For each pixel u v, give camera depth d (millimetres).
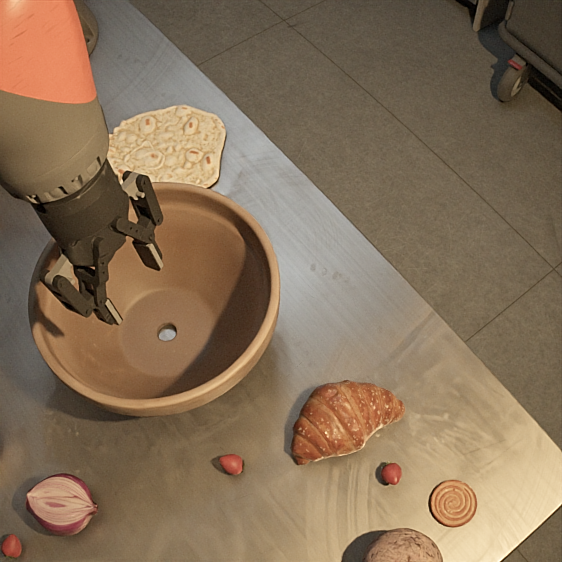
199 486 842
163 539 813
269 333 799
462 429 865
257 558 802
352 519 820
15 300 958
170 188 880
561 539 1600
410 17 2390
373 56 2302
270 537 813
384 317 936
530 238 1977
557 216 2009
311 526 817
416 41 2334
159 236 925
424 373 900
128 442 867
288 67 2284
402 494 831
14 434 873
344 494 834
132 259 931
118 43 1176
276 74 2270
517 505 819
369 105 2203
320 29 2364
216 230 902
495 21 2384
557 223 1998
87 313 659
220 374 768
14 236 1005
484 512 818
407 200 2040
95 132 549
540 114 2185
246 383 899
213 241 912
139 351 911
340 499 831
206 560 802
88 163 554
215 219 896
